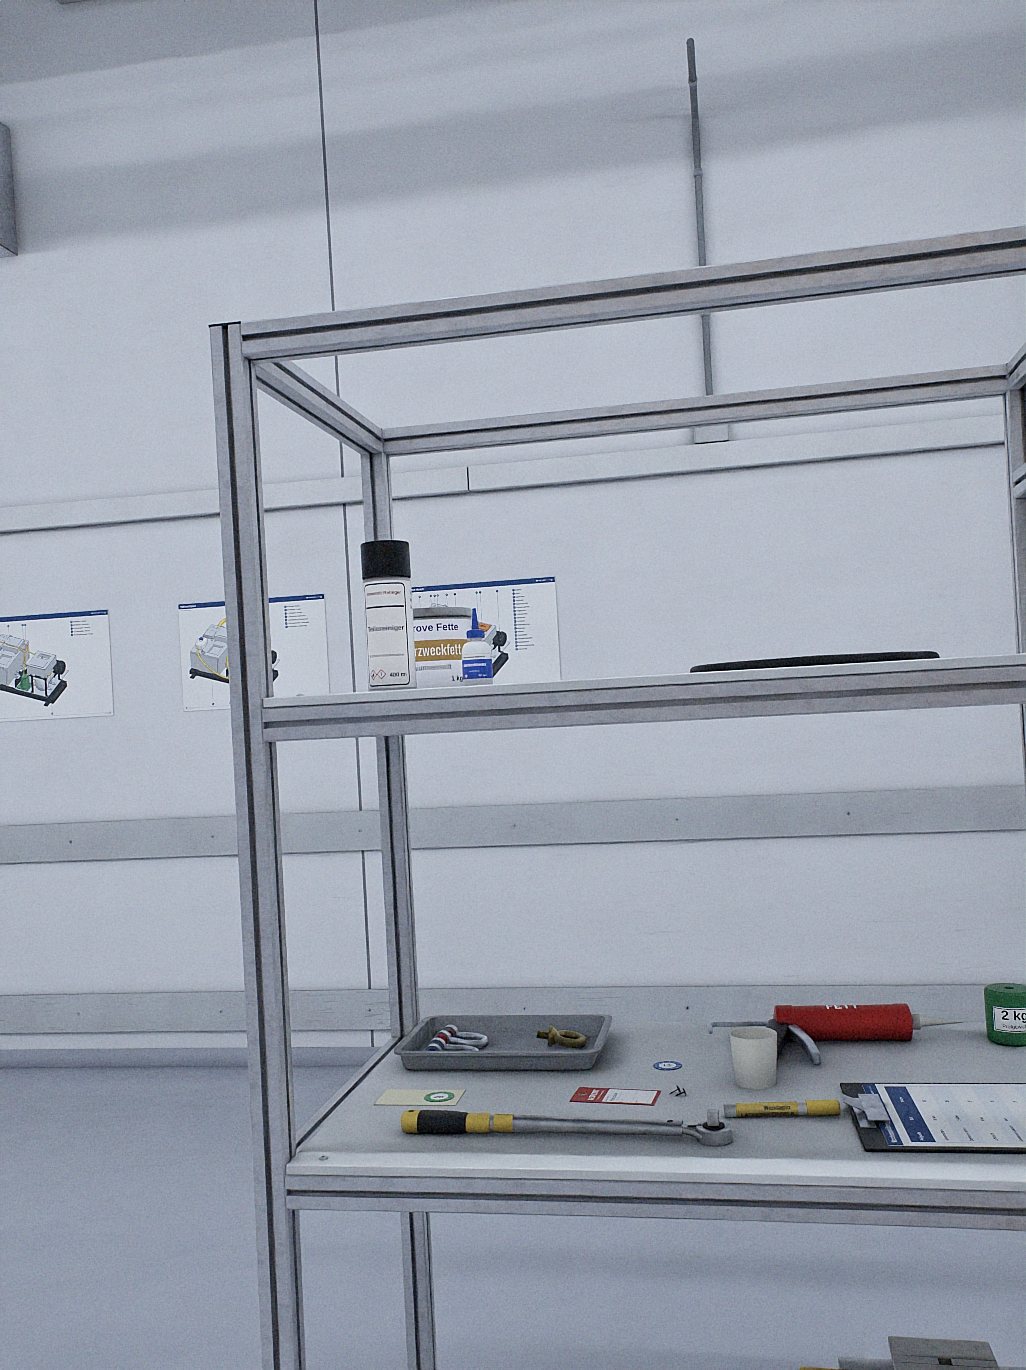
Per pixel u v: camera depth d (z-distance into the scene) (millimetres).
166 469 4684
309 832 4555
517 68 4426
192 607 4660
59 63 4765
